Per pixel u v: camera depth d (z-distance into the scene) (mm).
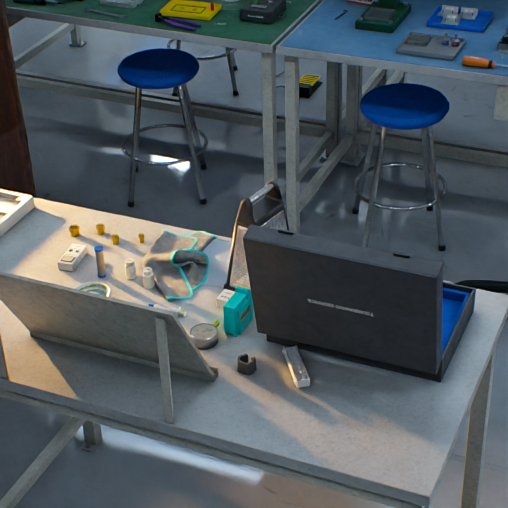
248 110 5019
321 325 2341
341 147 4697
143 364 2458
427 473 2153
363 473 2158
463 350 2463
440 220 4219
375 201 4598
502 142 4983
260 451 2224
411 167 4424
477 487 2892
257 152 4987
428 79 5558
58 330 2471
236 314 2504
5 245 2884
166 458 3378
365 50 3849
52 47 6046
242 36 3989
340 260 2179
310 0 4256
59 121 5305
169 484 3287
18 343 2537
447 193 4631
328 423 2279
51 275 2762
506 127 5101
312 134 4878
